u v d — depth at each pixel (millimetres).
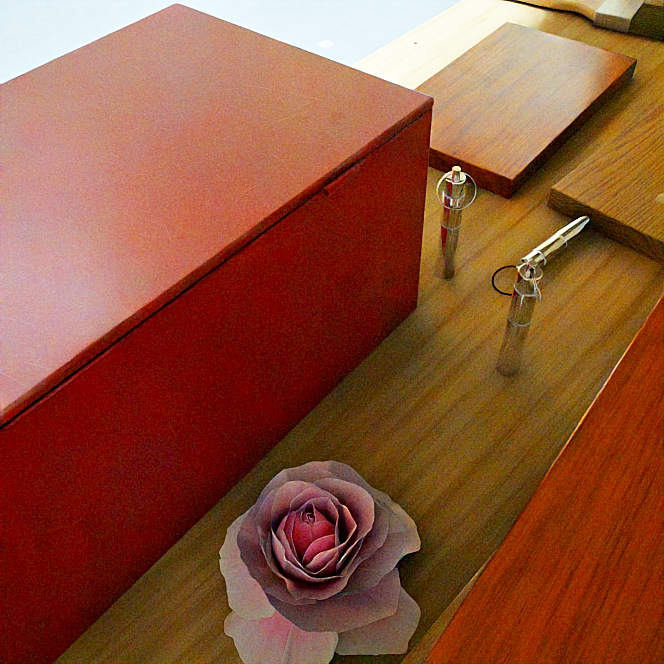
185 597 355
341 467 363
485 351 458
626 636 281
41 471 267
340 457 407
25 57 1173
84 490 293
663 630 282
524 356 454
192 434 337
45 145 349
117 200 317
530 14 784
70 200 318
